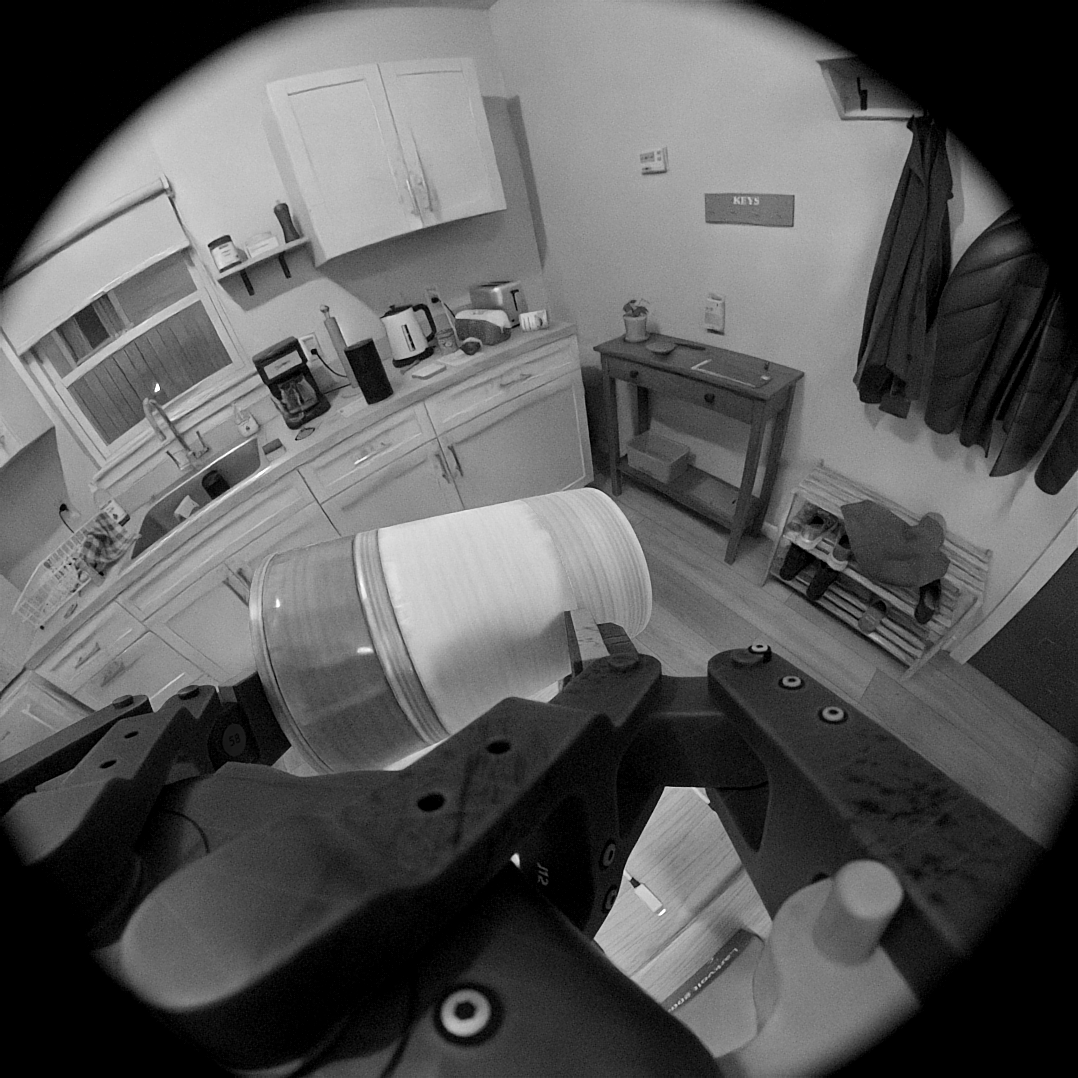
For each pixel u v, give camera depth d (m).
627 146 1.022
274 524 1.138
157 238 0.803
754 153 0.754
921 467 0.924
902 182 0.477
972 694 0.939
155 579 0.950
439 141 0.983
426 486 1.442
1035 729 0.752
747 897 0.251
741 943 0.205
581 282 1.673
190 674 1.153
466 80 0.863
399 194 1.035
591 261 1.542
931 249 0.512
